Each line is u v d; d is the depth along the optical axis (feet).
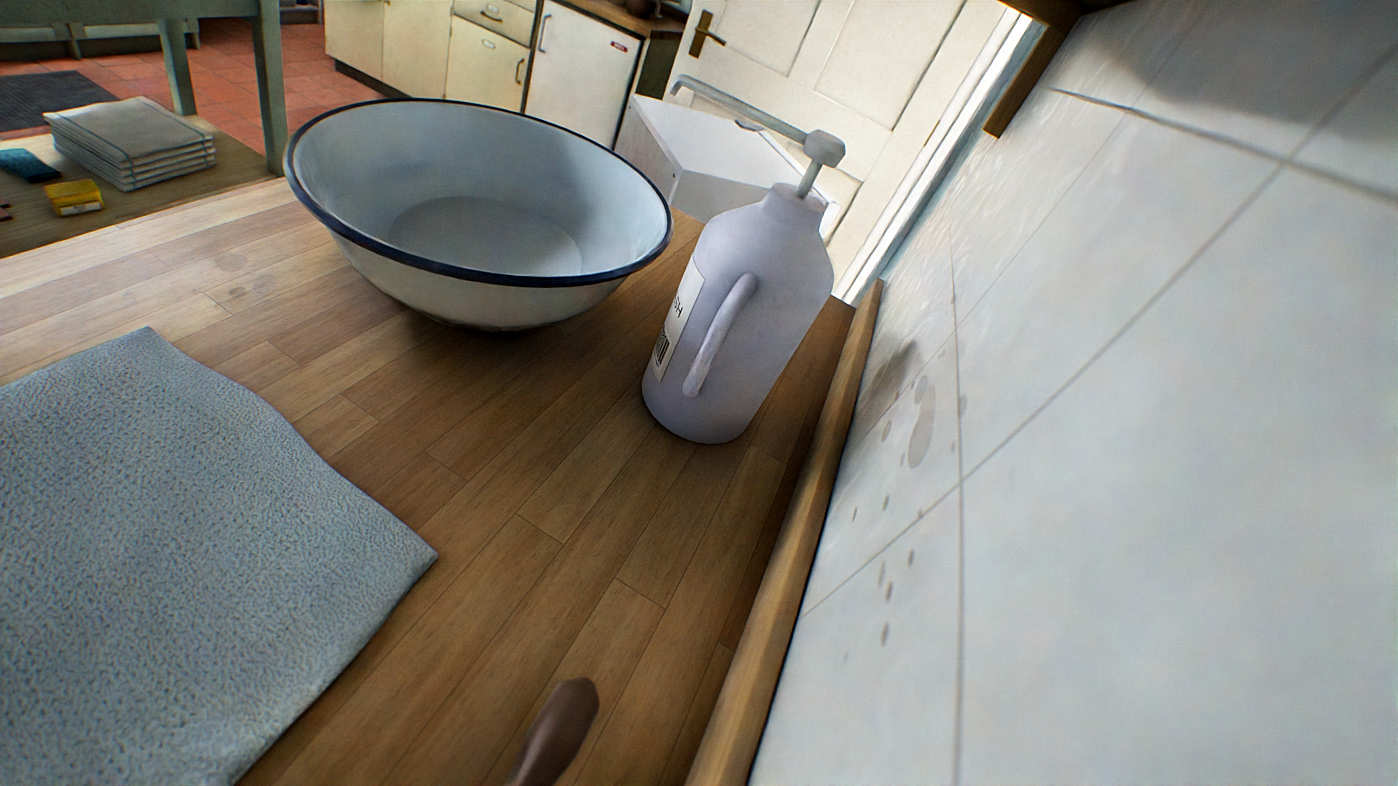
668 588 1.180
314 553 0.949
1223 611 0.274
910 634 0.603
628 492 1.332
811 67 5.238
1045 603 0.425
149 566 0.819
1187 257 0.473
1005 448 0.635
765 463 1.580
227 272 1.364
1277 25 0.479
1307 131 0.380
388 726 0.811
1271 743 0.213
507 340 1.571
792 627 0.999
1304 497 0.260
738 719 0.847
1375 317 0.264
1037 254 0.861
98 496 0.857
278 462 1.040
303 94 8.277
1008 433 0.648
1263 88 0.462
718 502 1.410
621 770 0.887
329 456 1.110
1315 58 0.404
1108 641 0.343
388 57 8.542
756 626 1.080
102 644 0.714
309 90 8.458
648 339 1.816
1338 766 0.186
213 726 0.705
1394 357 0.244
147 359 1.079
